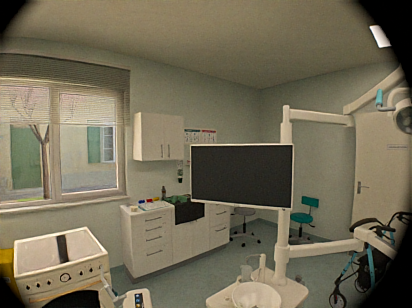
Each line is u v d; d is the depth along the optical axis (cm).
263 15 160.3
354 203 247.2
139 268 212.0
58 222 198.0
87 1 136.2
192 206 248.2
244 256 274.6
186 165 293.6
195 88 298.9
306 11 149.1
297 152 335.2
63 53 194.8
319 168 305.5
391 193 213.9
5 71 160.8
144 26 177.9
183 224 245.3
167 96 271.3
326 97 291.6
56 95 191.4
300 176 331.9
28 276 97.8
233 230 357.8
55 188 200.7
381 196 222.9
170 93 273.9
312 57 237.8
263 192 91.5
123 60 233.9
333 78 280.7
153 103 259.5
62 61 194.9
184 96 287.7
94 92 221.1
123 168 246.4
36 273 101.1
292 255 109.6
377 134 225.5
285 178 87.6
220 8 153.3
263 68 283.7
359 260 149.2
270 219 381.9
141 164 252.4
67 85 205.7
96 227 221.7
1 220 165.5
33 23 151.2
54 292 107.2
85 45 206.0
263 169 91.0
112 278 223.3
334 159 286.4
